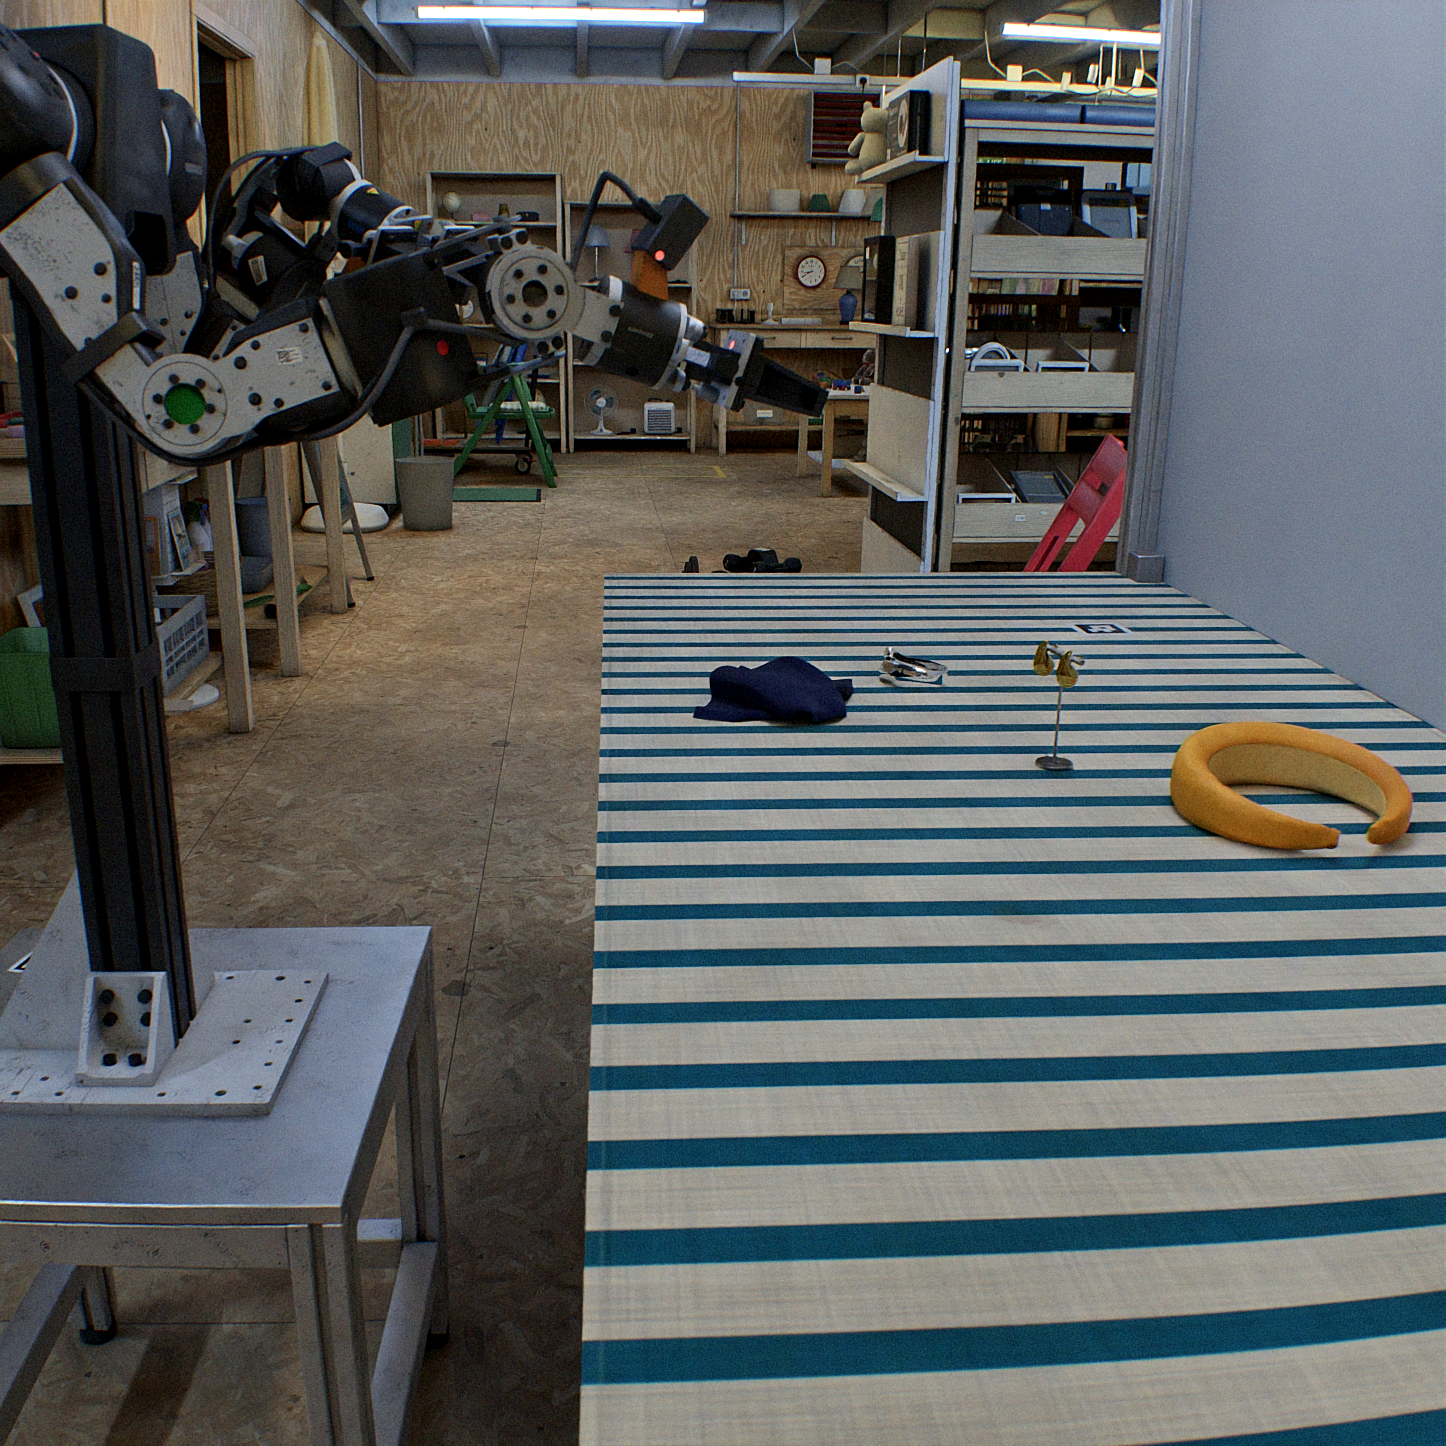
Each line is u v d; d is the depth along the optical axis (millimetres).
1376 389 1342
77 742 1065
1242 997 763
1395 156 1283
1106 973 789
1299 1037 721
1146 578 1881
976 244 3605
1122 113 3564
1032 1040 717
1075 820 1021
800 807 1040
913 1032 723
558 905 2578
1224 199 1676
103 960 1112
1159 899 888
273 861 2767
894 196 4249
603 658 1464
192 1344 1485
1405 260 1278
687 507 7488
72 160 880
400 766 3329
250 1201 964
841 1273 544
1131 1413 473
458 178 9729
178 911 1154
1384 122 1298
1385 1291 529
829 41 9241
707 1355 501
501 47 9518
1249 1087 675
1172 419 1851
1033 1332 513
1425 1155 617
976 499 3839
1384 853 964
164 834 1114
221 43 5431
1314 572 1475
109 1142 1027
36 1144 1021
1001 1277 543
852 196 9798
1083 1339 509
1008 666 1448
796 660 1341
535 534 6582
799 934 832
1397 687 1316
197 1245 970
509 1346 1497
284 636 4057
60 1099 1062
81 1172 990
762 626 1615
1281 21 1497
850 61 9045
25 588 3440
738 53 9647
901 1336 511
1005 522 3824
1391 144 1288
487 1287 1587
